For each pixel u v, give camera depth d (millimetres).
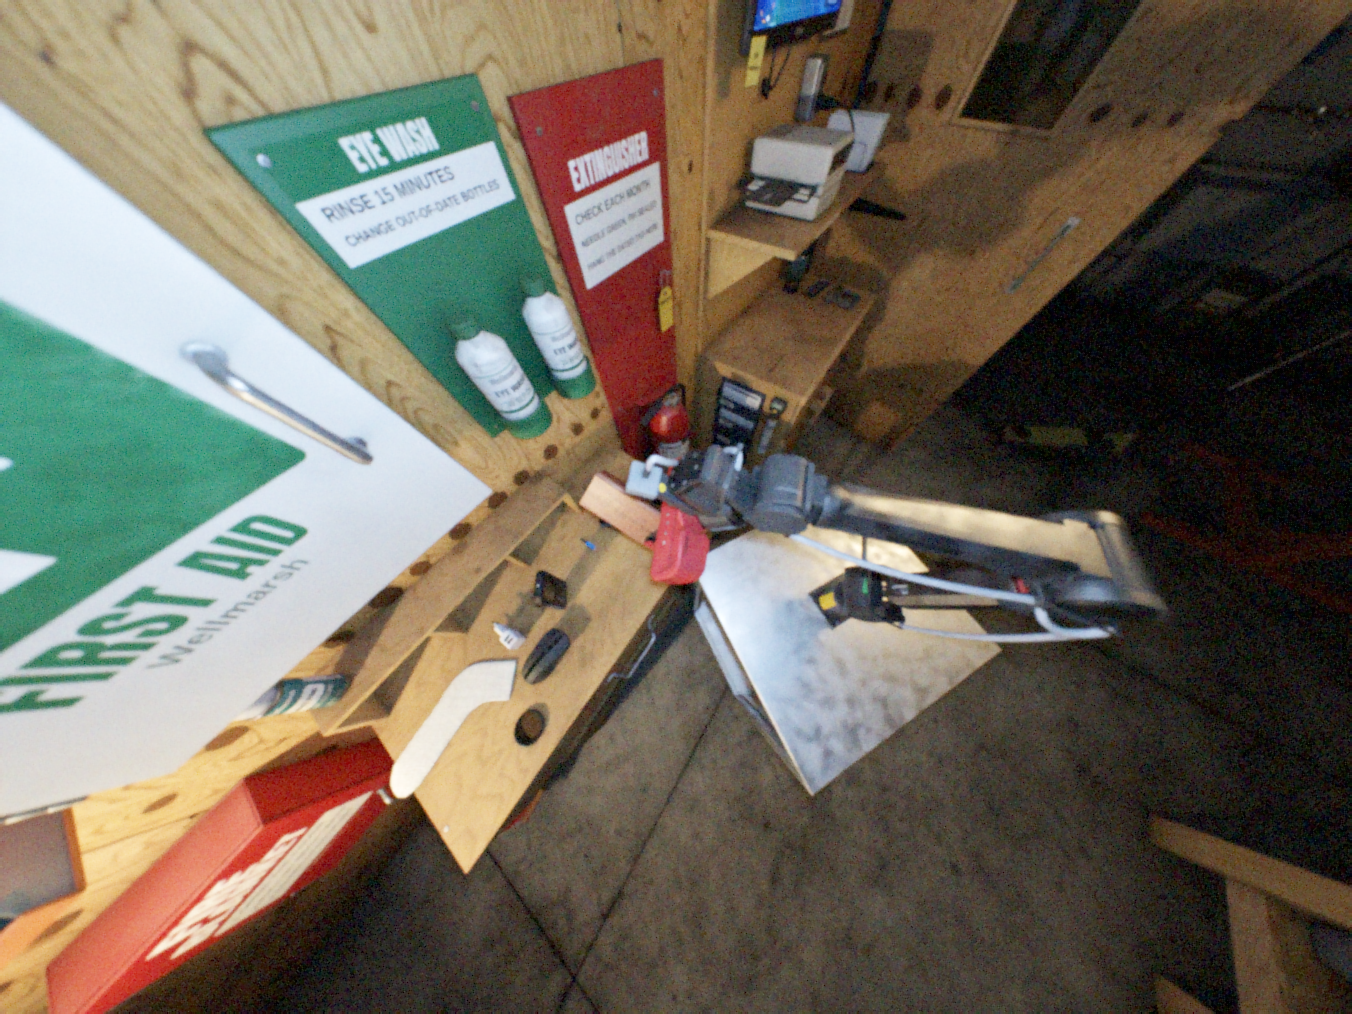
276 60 233
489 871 1066
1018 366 2256
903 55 953
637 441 996
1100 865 1025
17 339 151
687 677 1337
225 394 210
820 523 291
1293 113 1685
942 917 981
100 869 398
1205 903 977
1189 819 1072
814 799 1129
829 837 1079
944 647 581
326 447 268
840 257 1419
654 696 1307
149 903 425
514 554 675
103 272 159
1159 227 1935
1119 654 1326
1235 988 897
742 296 1099
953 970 930
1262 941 825
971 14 834
